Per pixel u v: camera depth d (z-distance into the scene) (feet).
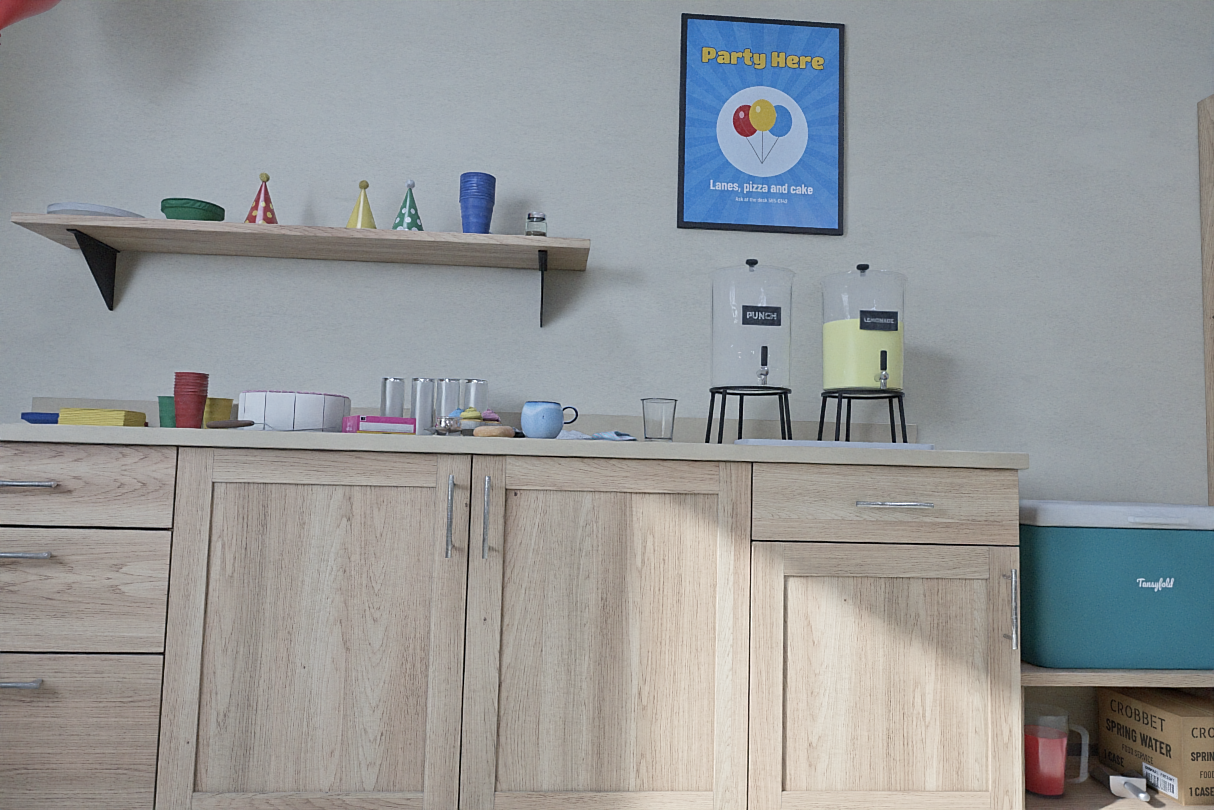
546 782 5.746
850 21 8.256
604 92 8.017
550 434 6.063
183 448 5.704
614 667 5.837
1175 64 8.484
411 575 5.780
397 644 5.739
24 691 5.515
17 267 7.494
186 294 7.587
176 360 7.537
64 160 7.593
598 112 7.998
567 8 8.050
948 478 6.088
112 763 5.523
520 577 5.834
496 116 7.921
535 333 7.797
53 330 7.477
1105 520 6.584
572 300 7.846
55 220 6.709
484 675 5.742
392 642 5.738
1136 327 8.245
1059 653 6.515
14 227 7.517
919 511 6.054
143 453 5.682
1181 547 6.631
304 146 7.765
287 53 7.816
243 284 7.631
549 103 7.968
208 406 7.097
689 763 5.827
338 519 5.771
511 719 5.759
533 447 5.799
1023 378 8.120
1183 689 7.722
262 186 7.197
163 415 7.073
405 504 5.812
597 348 7.830
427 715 5.695
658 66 8.076
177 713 5.576
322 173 7.759
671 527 5.938
